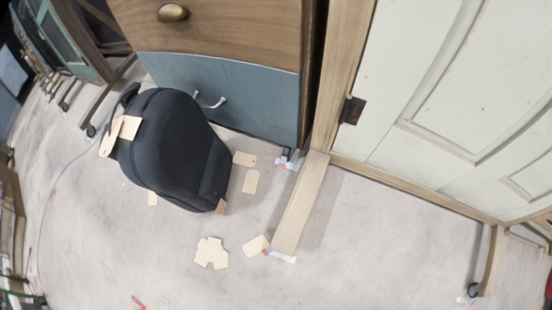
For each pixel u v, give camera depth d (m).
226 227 0.702
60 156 0.880
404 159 0.471
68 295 0.508
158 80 0.585
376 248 0.648
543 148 0.151
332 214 0.706
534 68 0.090
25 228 0.631
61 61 0.836
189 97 0.481
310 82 0.425
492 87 0.183
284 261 0.651
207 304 0.589
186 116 0.474
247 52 0.357
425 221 0.668
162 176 0.409
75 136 0.932
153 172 0.387
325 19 0.339
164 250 0.667
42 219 0.681
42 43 0.621
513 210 0.360
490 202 0.411
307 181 0.601
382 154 0.498
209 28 0.322
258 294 0.607
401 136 0.404
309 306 0.584
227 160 0.693
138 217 0.718
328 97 0.403
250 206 0.729
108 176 0.797
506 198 0.346
